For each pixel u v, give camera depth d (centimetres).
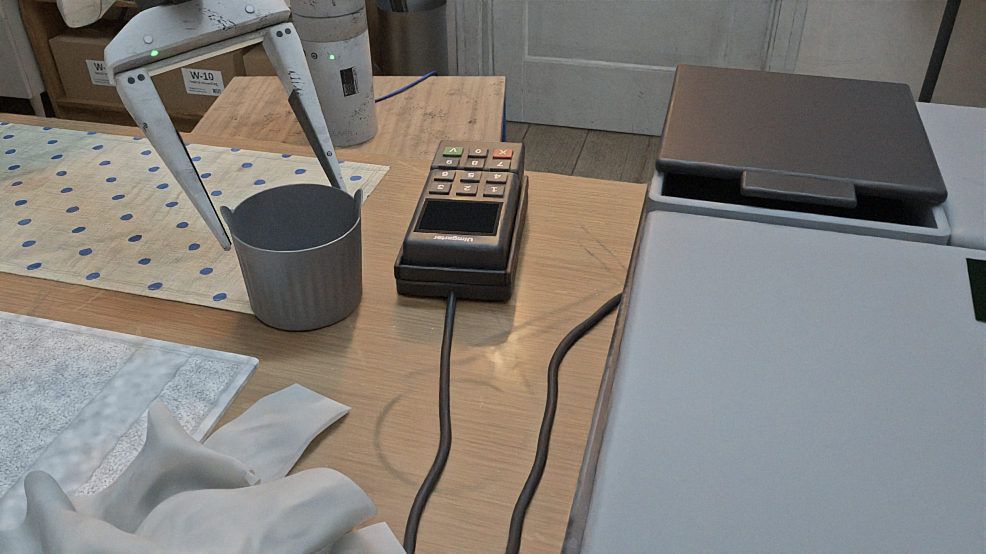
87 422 50.4
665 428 29.6
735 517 27.2
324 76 103.4
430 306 60.2
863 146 39.7
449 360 54.6
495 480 46.9
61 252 66.6
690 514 27.4
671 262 35.0
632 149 280.5
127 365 54.7
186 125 287.3
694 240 35.7
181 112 283.1
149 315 59.8
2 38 278.3
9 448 48.7
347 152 80.4
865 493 27.4
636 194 72.8
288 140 110.8
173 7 56.1
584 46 275.8
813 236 35.4
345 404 52.1
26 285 63.2
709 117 42.5
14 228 69.8
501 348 56.2
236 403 52.3
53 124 87.1
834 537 26.4
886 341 31.4
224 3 57.6
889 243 34.8
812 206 48.3
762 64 260.0
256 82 127.5
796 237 35.4
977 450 28.1
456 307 60.0
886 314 32.3
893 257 34.2
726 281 34.0
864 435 28.8
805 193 36.3
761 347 31.7
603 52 275.7
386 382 53.7
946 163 40.0
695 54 267.5
